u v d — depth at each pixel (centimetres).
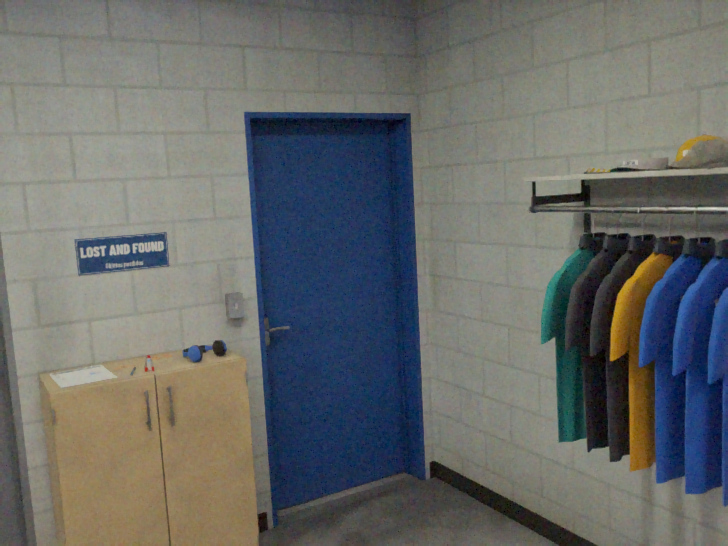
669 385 216.0
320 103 358.2
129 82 309.3
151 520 291.6
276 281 370.8
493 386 362.1
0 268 289.1
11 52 284.8
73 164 300.3
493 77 337.3
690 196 255.0
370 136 393.2
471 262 366.6
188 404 295.7
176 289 327.7
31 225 293.8
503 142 336.2
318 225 380.9
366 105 372.2
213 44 327.2
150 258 320.0
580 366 255.6
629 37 269.9
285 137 366.8
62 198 299.1
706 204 250.0
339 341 393.7
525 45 317.0
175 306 328.1
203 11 323.6
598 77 284.4
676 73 254.5
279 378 376.3
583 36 288.6
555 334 248.6
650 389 228.0
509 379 350.9
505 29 326.8
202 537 303.8
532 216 324.9
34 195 293.5
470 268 367.9
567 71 297.8
